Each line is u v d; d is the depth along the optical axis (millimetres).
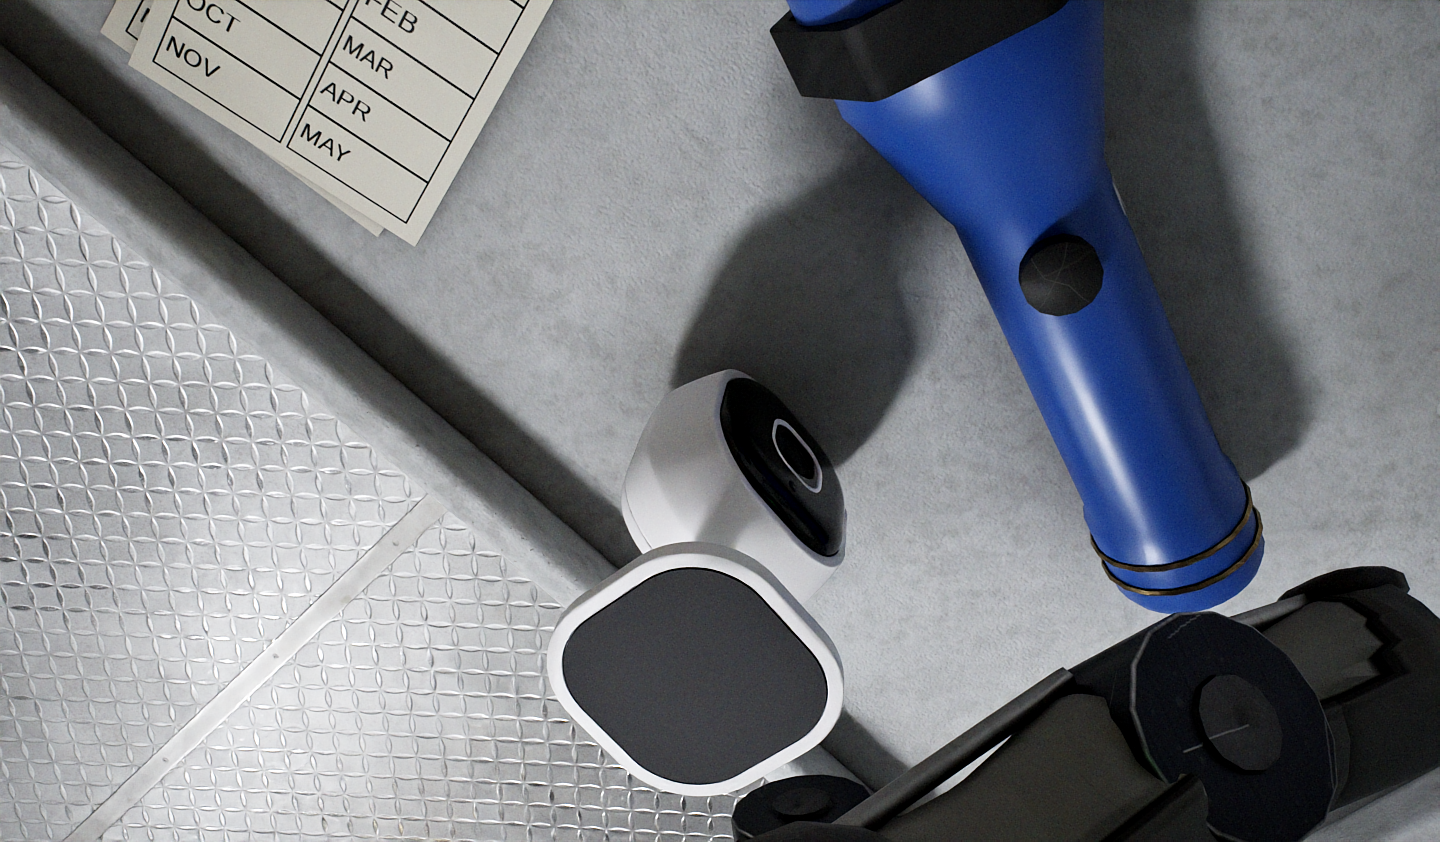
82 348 1360
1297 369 286
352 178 284
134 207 280
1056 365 254
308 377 294
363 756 1576
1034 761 90
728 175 279
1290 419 292
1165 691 91
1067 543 312
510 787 1576
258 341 291
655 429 271
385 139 279
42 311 1345
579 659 230
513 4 264
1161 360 255
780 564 263
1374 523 301
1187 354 287
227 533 1448
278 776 1603
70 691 1573
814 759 337
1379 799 332
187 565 1473
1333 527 302
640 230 287
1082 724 92
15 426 1411
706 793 241
